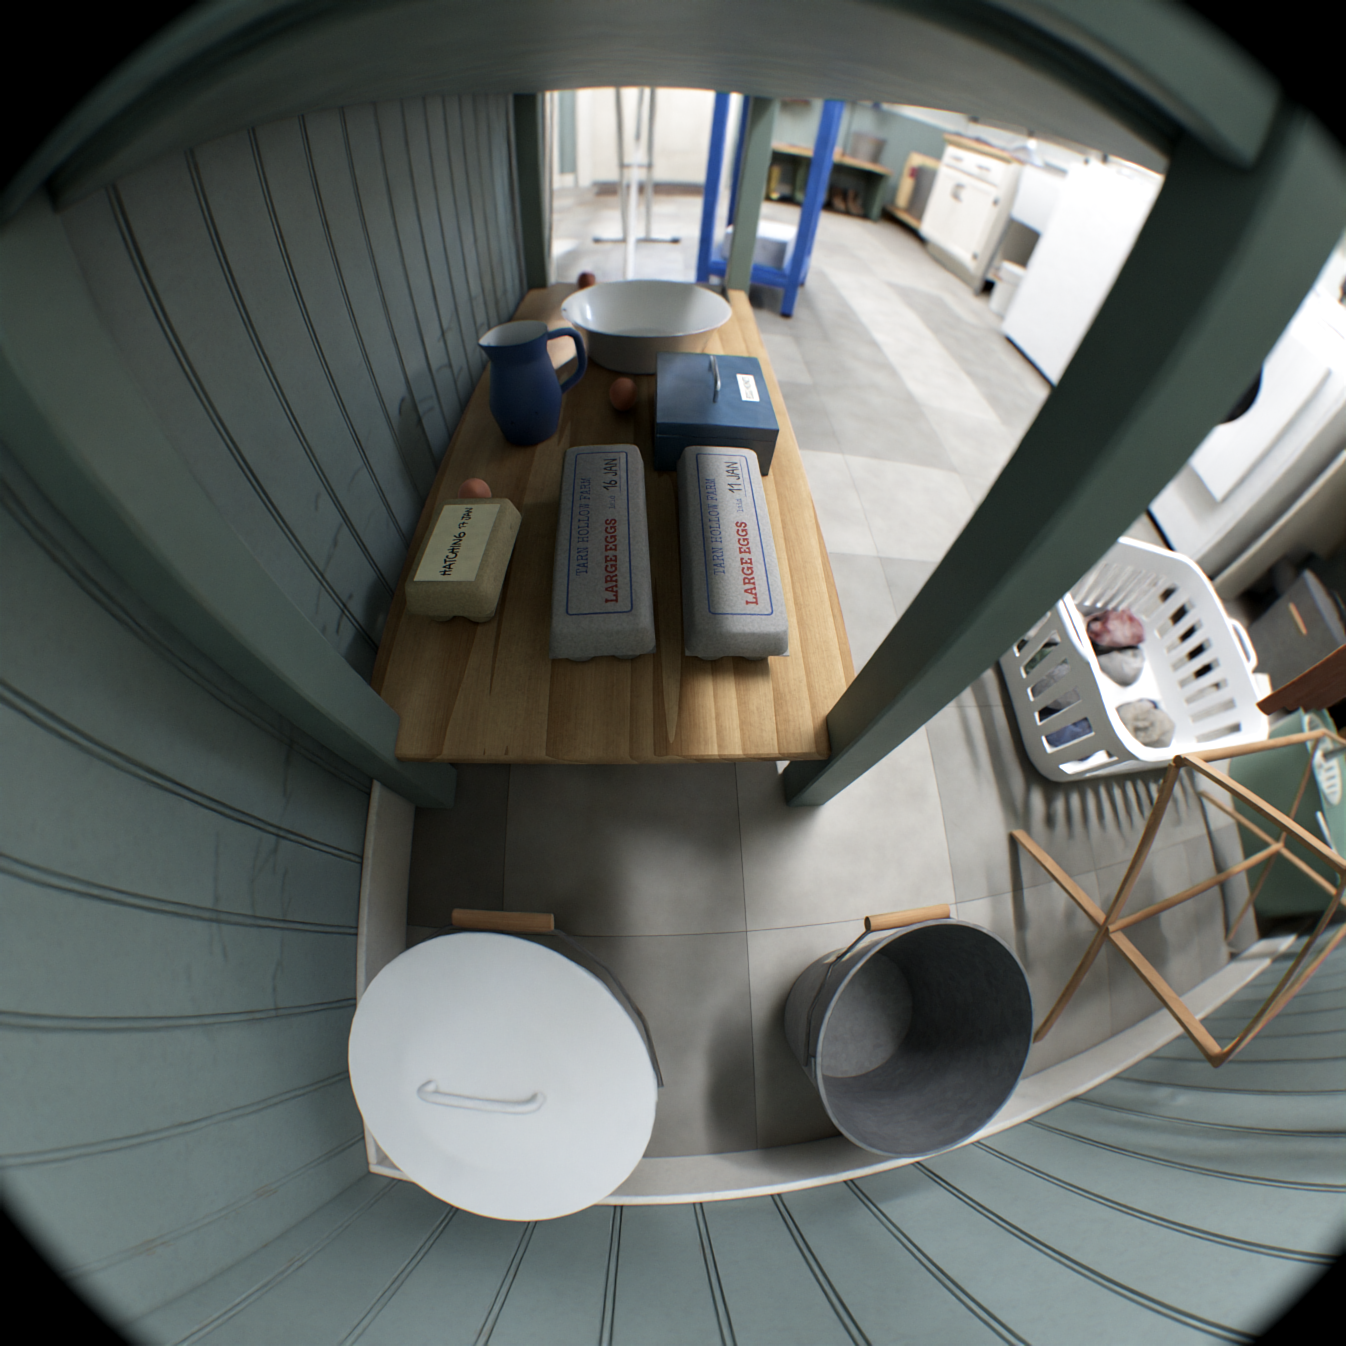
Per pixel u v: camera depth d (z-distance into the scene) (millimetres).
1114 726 500
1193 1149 180
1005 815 684
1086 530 192
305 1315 89
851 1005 556
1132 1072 393
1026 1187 260
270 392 286
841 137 2091
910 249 2192
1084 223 919
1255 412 612
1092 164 750
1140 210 668
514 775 659
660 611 561
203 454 230
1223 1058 223
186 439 208
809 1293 195
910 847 656
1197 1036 271
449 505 522
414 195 393
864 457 1018
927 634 319
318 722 358
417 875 587
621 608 475
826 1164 404
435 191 438
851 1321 155
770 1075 516
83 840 141
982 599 255
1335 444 445
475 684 506
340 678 365
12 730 97
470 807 635
